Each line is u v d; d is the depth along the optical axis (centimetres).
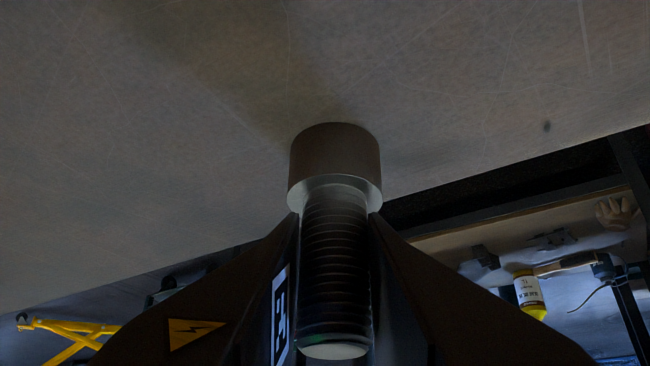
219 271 8.7
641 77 11.9
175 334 6.4
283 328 9.9
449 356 5.9
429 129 13.8
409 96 12.6
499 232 148.1
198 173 15.9
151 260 22.2
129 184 16.6
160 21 10.7
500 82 12.1
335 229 12.1
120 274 23.8
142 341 6.3
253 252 9.7
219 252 219.0
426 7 10.3
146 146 14.7
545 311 163.2
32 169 15.9
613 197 129.3
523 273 171.0
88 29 10.9
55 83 12.4
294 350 314.6
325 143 13.0
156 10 10.4
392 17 10.5
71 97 12.8
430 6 10.2
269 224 19.0
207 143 14.5
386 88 12.4
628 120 13.3
